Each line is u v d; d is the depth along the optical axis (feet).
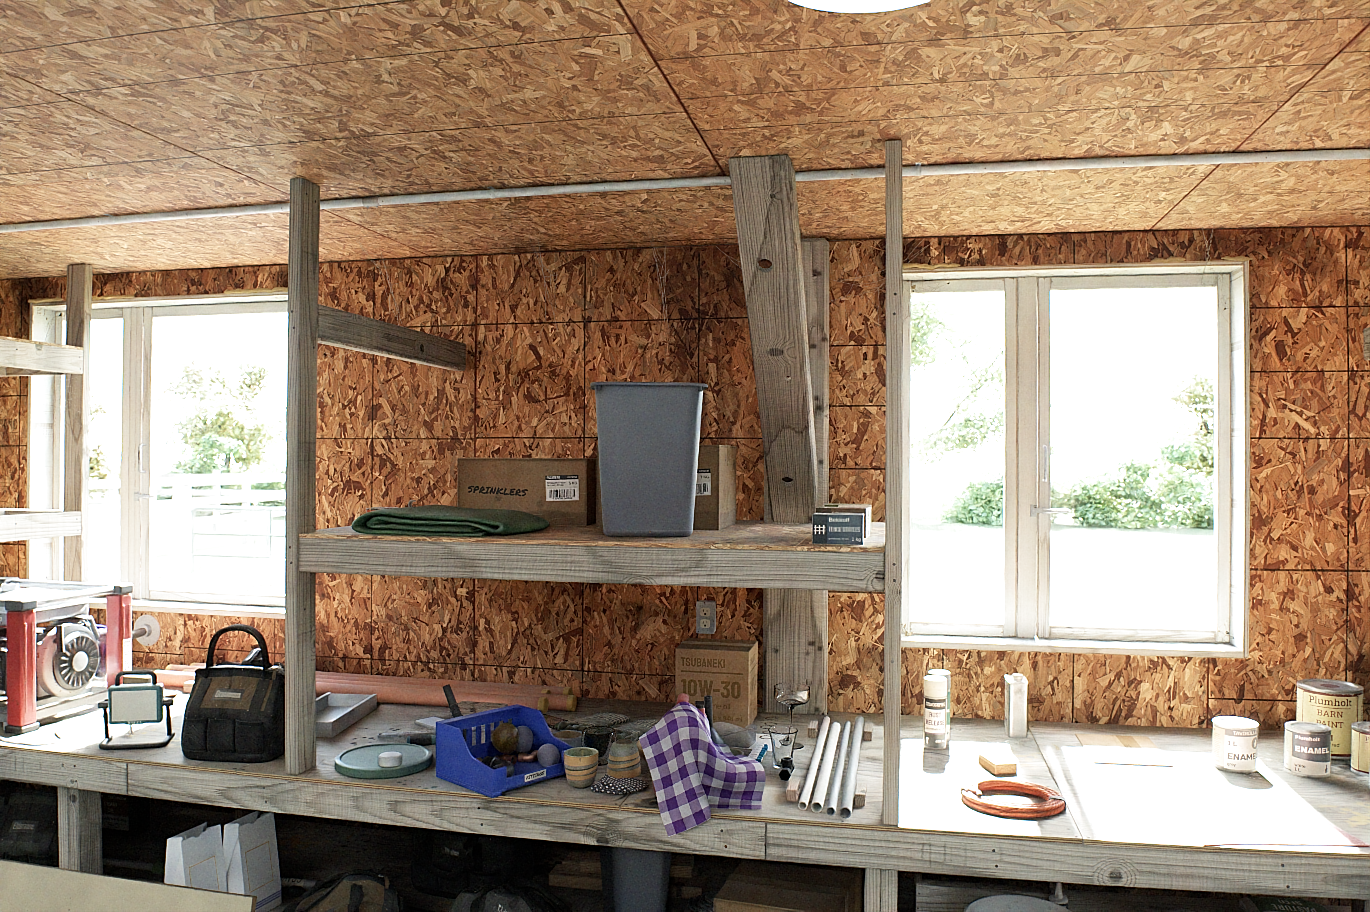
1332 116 6.747
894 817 7.419
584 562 7.967
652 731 7.981
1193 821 7.403
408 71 6.201
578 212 9.810
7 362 11.131
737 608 11.145
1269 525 10.001
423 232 10.681
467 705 10.676
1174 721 10.170
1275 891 6.834
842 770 8.619
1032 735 9.915
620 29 5.593
